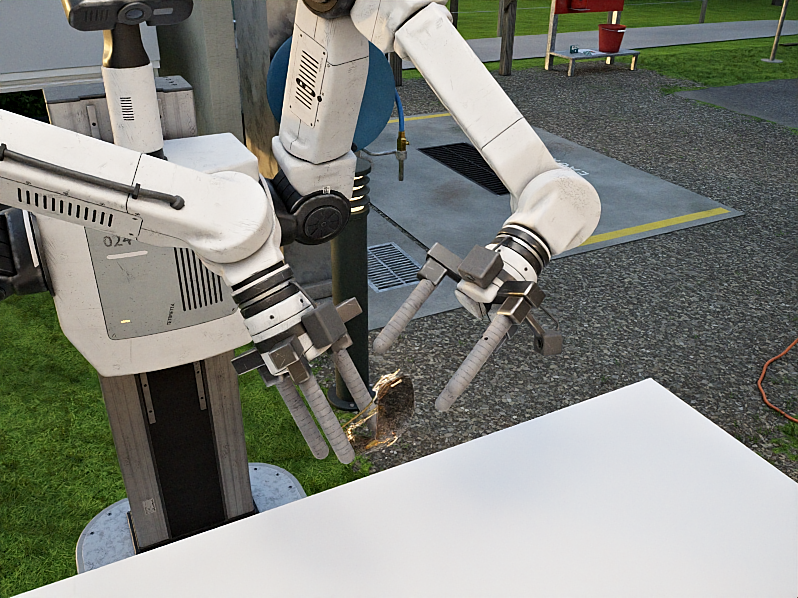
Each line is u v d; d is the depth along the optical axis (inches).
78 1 31.14
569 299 116.91
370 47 91.98
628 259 130.65
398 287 119.49
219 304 41.60
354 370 28.26
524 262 28.77
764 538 35.83
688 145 195.76
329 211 42.24
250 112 110.14
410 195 157.83
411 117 216.92
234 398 54.43
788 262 130.44
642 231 141.68
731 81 273.26
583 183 29.40
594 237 138.74
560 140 197.32
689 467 40.46
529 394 93.84
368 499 38.04
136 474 53.41
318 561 34.36
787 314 113.35
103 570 33.66
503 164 30.12
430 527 36.36
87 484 78.14
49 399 91.19
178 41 137.68
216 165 38.62
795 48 347.26
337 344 28.03
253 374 97.12
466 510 37.42
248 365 28.29
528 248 29.03
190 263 39.46
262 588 32.93
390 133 201.22
